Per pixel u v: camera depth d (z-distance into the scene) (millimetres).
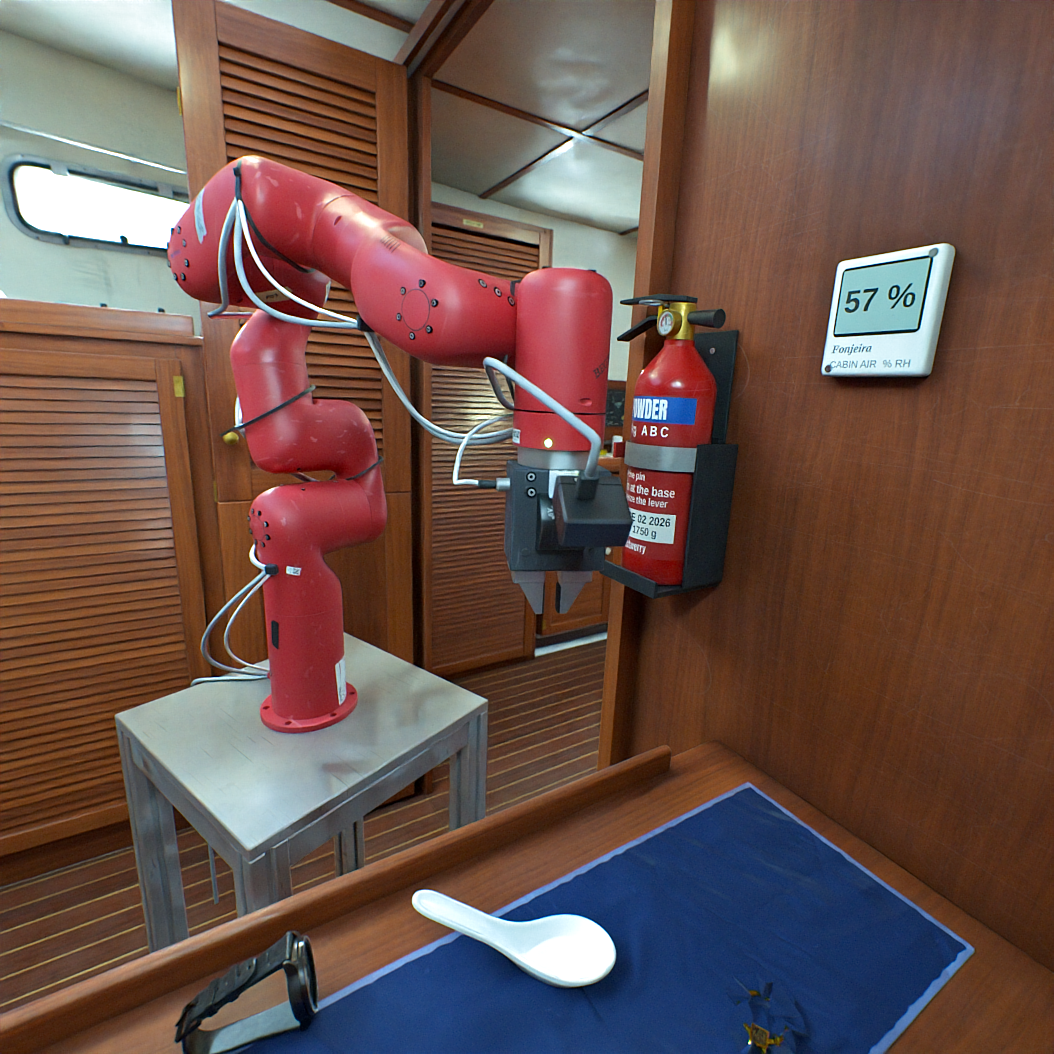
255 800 594
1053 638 382
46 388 1139
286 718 724
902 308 428
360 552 1396
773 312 542
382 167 1228
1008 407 392
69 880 1318
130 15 1208
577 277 393
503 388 2131
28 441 1140
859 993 373
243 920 377
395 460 1387
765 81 529
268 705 751
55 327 1124
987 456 405
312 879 1352
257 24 1061
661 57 593
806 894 447
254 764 650
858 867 476
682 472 564
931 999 372
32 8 1200
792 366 530
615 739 777
